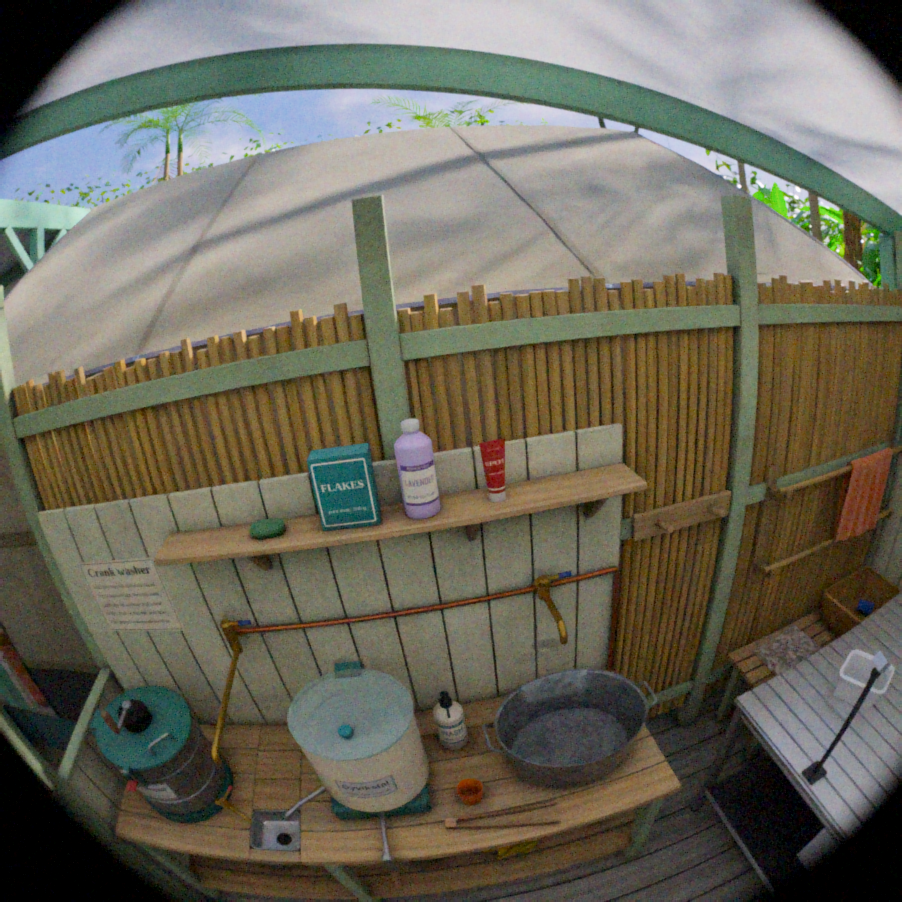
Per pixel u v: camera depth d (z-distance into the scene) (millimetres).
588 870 1220
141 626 1184
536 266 1500
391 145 2808
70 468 1071
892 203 1386
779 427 1437
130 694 1067
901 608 1231
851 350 1420
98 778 896
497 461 1134
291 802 1066
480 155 2497
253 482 1133
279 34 864
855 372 1454
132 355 1231
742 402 1339
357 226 1024
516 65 1096
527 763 1051
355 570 1243
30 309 1622
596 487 1169
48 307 1602
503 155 2546
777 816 1044
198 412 1105
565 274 1464
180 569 1156
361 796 959
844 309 1334
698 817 1330
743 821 1084
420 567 1273
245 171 2622
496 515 1112
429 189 2093
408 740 1001
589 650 1481
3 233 1740
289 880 1084
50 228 2282
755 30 599
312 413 1160
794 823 981
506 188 2069
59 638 1509
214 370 1063
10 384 956
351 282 1449
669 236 1742
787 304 1285
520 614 1379
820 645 1536
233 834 917
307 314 1319
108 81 856
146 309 1422
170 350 1232
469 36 947
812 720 977
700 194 2241
